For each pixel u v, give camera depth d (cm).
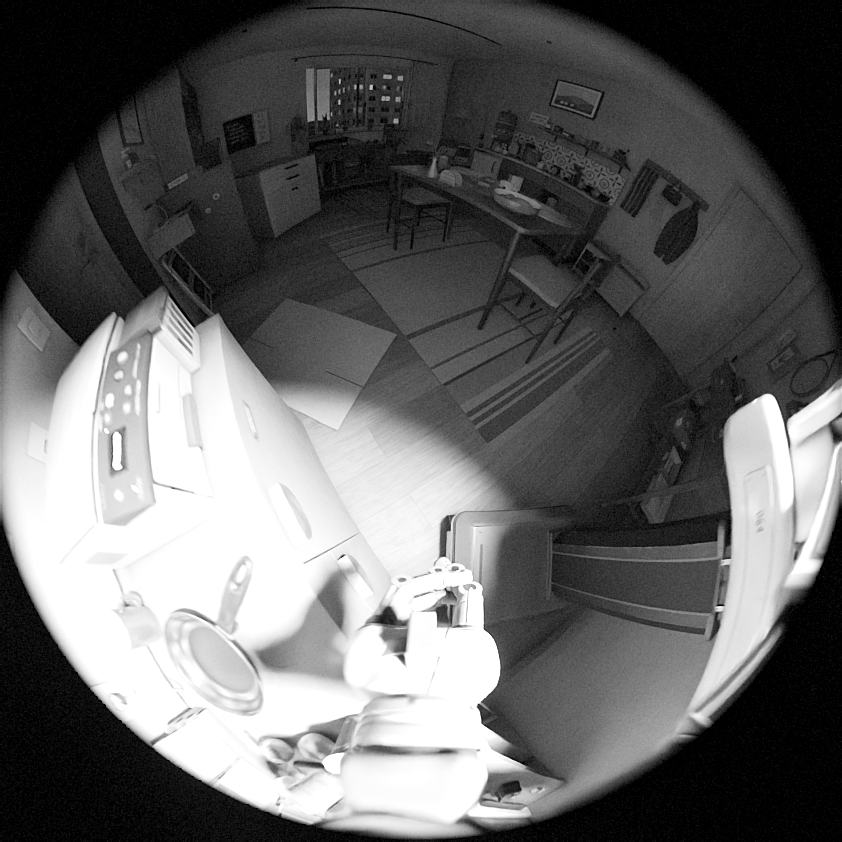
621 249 166.2
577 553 60.0
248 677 15.2
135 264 53.4
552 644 70.7
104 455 12.0
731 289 73.6
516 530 78.0
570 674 46.1
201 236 101.7
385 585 64.6
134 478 13.7
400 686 6.4
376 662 8.2
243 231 123.7
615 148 87.9
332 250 175.3
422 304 152.9
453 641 9.5
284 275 158.1
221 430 31.7
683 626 14.9
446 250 186.9
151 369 20.7
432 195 150.1
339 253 172.9
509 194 84.8
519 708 41.3
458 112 148.6
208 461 29.3
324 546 41.3
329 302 147.6
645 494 80.9
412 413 121.2
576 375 143.9
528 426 124.8
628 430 132.1
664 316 161.1
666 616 20.7
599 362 153.6
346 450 110.3
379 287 156.7
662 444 105.2
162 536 19.4
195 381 34.4
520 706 42.3
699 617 12.4
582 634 64.8
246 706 10.8
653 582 29.1
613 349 163.5
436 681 6.7
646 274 156.7
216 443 30.7
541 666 60.7
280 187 146.4
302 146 168.0
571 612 83.5
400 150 224.3
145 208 42.8
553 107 93.0
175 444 21.9
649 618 24.8
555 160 151.5
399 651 8.6
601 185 134.1
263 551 25.7
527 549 75.2
